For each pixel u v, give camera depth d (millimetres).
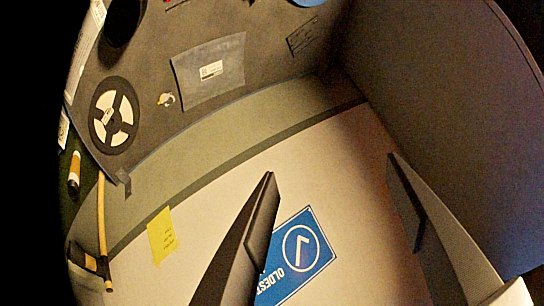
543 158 169
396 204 62
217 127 414
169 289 233
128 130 191
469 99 316
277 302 313
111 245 166
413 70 419
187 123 354
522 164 228
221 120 425
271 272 333
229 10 252
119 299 131
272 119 475
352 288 370
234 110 449
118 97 132
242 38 315
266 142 443
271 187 66
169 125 308
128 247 204
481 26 220
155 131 278
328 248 389
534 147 189
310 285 349
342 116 555
